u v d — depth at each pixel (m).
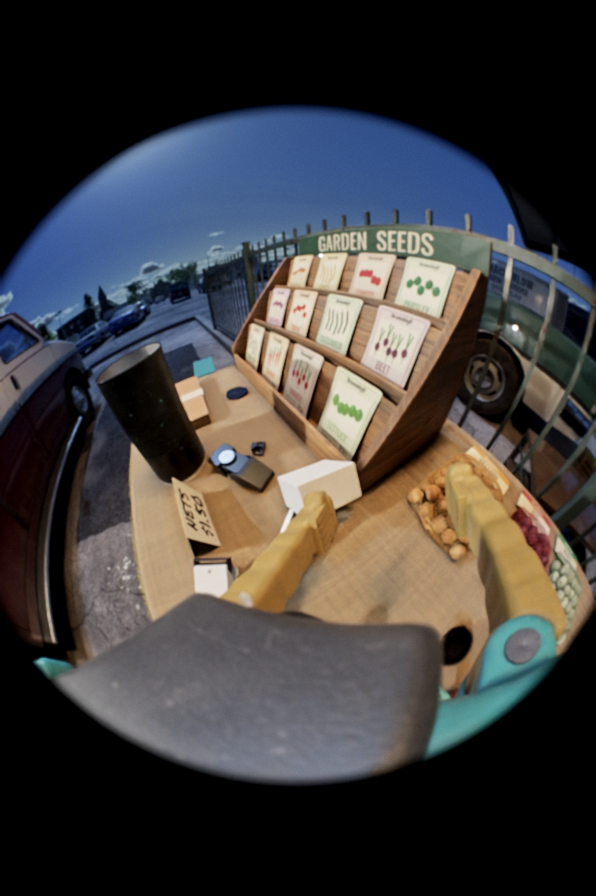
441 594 0.171
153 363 0.196
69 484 1.202
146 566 0.211
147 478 0.317
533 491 0.533
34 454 0.717
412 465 0.310
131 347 4.387
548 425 0.263
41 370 0.851
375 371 0.272
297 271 0.413
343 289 0.334
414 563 0.206
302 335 0.389
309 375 0.331
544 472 0.559
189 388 0.467
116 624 0.551
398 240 0.214
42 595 0.301
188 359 2.715
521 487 0.244
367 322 0.268
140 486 0.305
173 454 0.268
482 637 0.109
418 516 0.249
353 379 0.261
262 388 0.435
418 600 0.173
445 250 0.164
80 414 1.609
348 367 0.284
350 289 0.312
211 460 0.306
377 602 0.181
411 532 0.235
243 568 0.220
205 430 0.394
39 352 0.793
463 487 0.089
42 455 0.824
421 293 0.212
